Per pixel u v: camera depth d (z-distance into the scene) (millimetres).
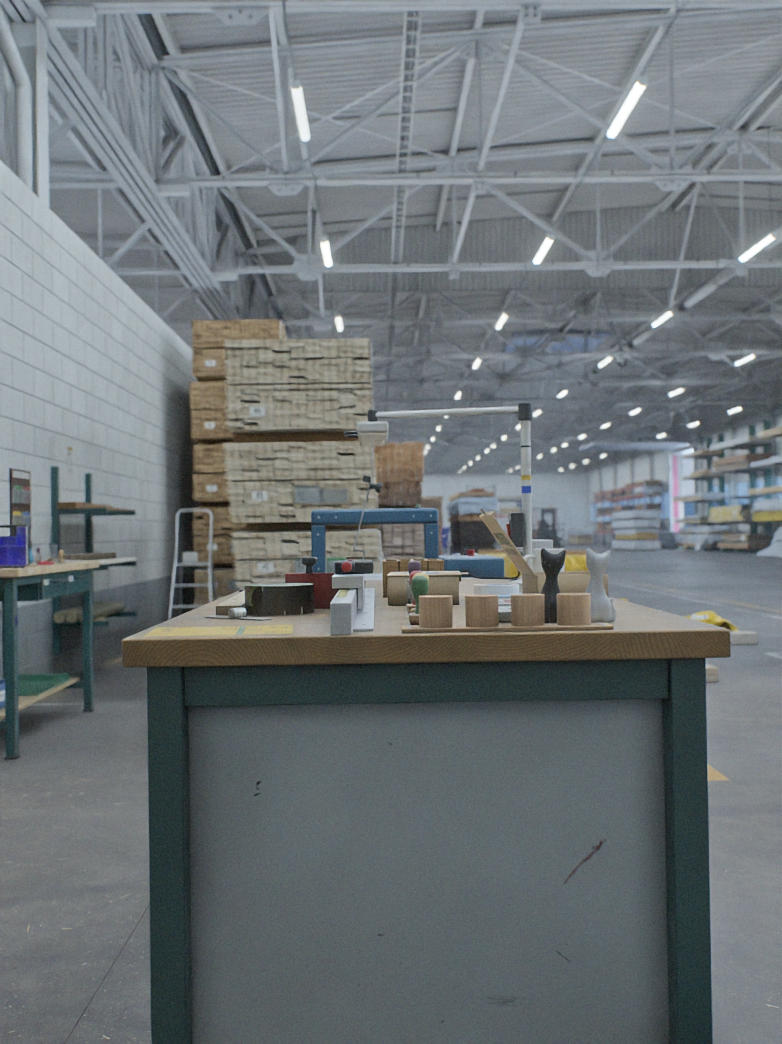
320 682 1554
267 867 1600
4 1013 2406
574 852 1605
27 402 7276
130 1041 2264
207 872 1599
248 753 1602
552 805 1606
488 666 1557
